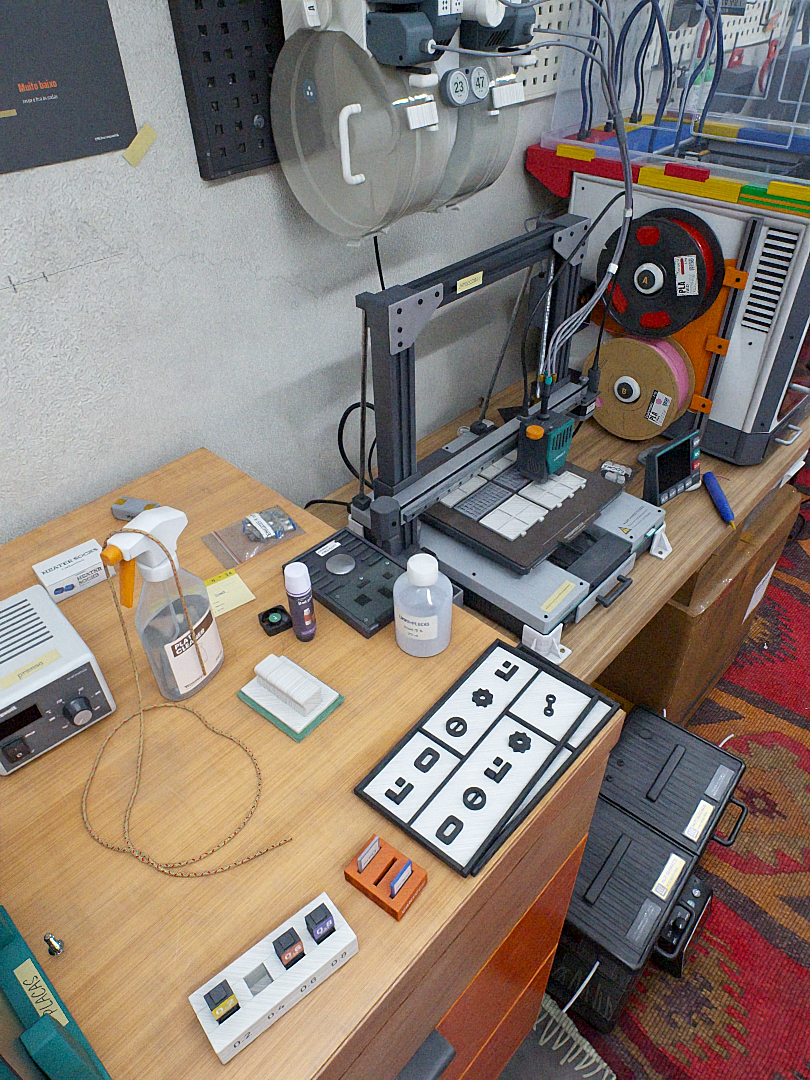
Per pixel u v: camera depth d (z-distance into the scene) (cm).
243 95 89.6
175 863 59.3
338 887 57.9
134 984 52.8
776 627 204.5
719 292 122.9
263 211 101.2
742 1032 130.7
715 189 115.6
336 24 78.1
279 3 87.9
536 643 101.6
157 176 88.3
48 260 83.3
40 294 84.3
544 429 106.9
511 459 121.4
